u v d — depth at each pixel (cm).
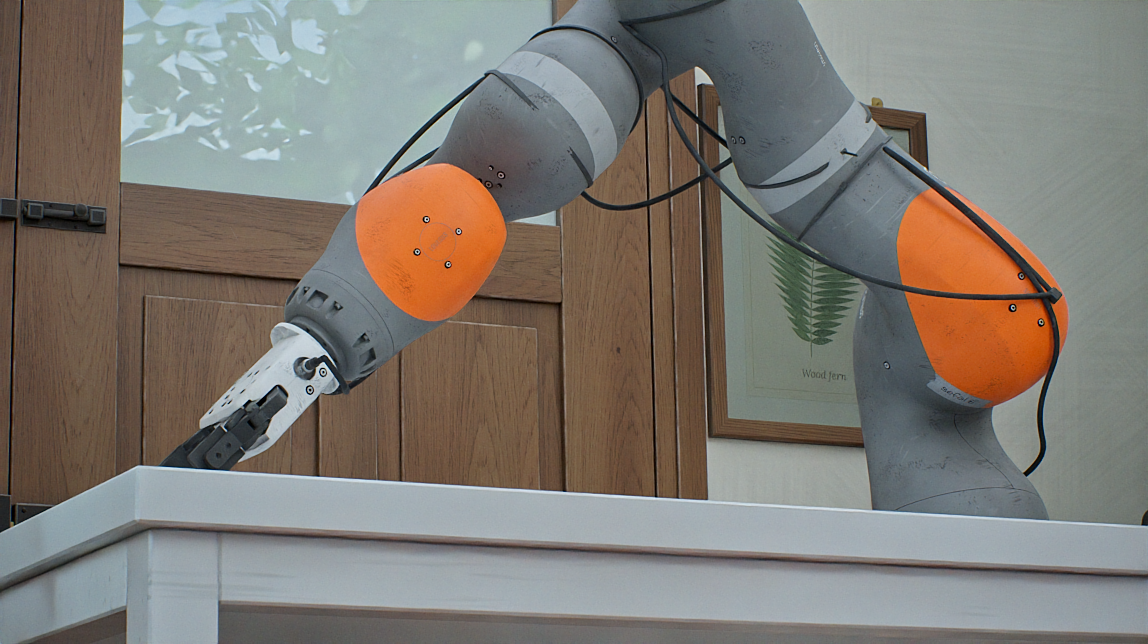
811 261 442.0
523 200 252.7
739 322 433.8
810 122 261.2
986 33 467.5
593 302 423.8
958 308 260.1
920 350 264.0
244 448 229.9
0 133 387.5
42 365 383.6
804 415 435.6
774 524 141.4
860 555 143.4
